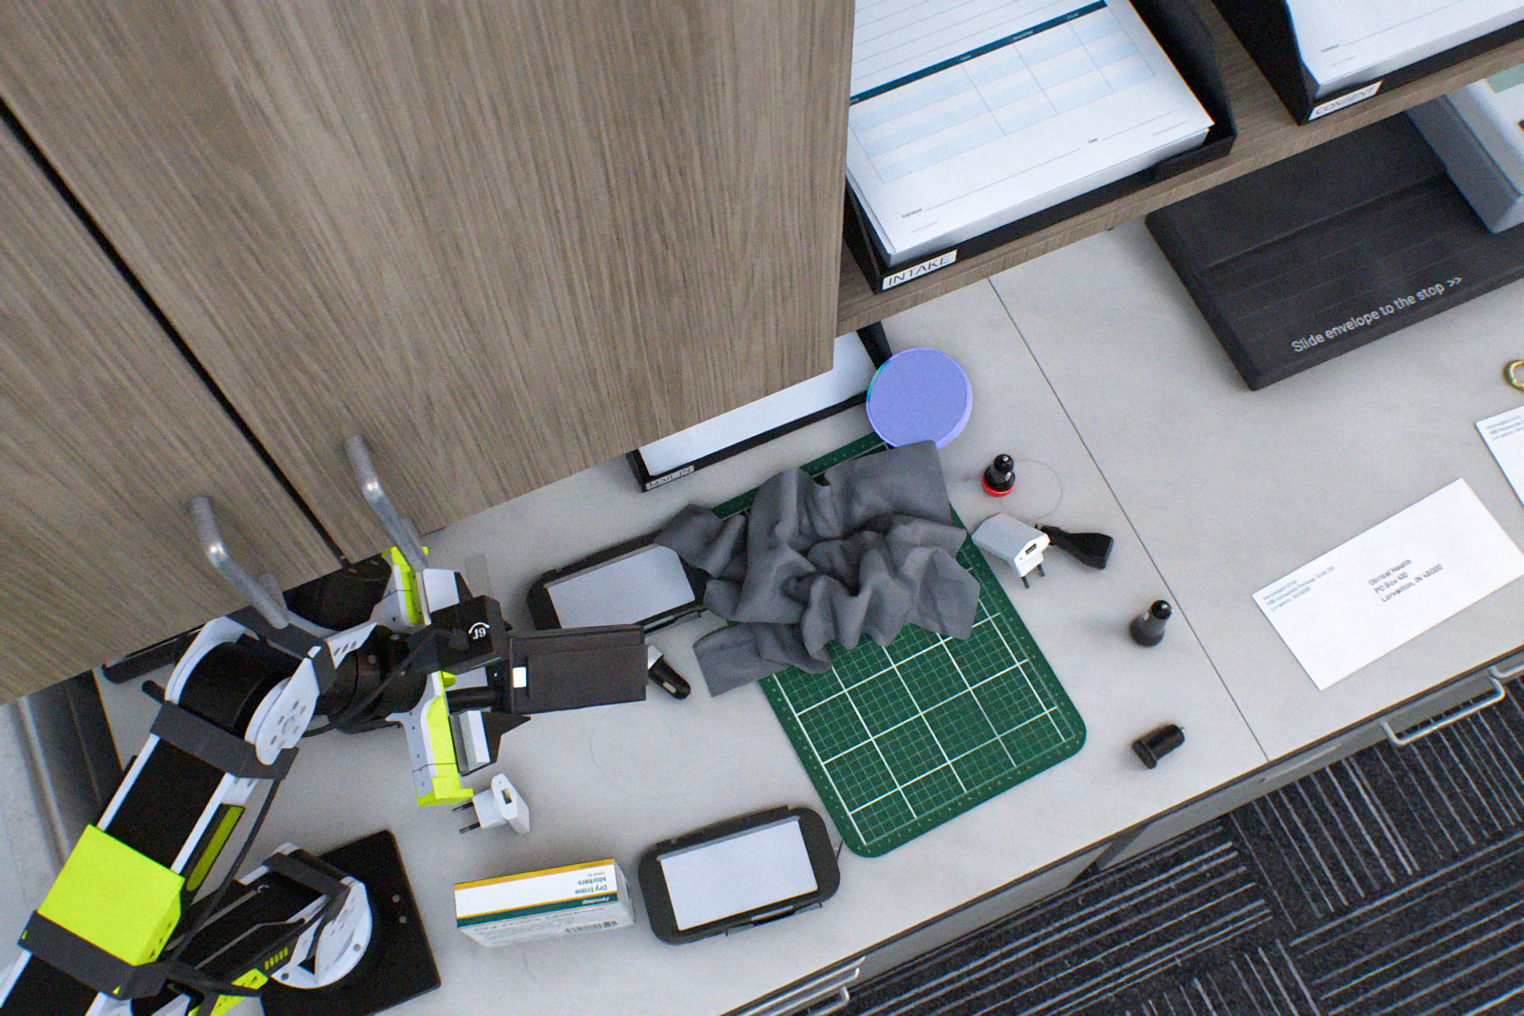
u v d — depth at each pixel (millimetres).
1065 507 1490
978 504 1493
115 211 573
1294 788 2297
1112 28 997
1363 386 1533
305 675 957
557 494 1503
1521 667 1726
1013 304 1574
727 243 772
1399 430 1515
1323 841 2268
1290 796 2293
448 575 1137
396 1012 1326
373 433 790
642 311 796
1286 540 1474
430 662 1048
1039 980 2201
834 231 806
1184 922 2228
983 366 1548
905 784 1390
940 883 1360
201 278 627
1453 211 1566
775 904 1337
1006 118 973
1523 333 1552
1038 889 2032
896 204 950
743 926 1330
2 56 492
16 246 568
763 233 778
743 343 873
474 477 879
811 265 827
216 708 947
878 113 976
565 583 1451
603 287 760
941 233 941
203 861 943
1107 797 1386
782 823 1363
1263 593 1453
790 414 1526
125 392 672
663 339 830
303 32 535
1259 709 1413
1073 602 1454
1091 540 1451
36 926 928
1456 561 1462
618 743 1411
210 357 676
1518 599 1449
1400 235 1556
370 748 1413
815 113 706
